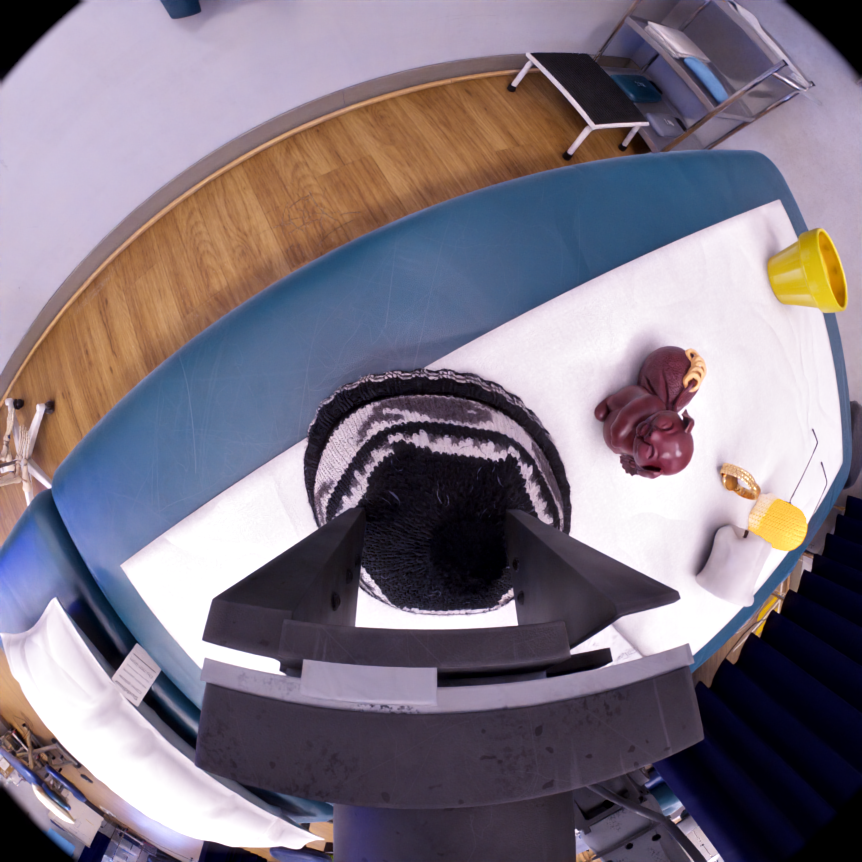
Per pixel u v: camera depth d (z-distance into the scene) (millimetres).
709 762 465
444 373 227
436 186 894
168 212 798
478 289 245
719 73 469
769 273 267
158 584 241
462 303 245
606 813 129
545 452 223
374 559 160
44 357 779
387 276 237
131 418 226
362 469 170
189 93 437
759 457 294
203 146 656
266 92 590
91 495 226
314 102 720
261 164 820
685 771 484
